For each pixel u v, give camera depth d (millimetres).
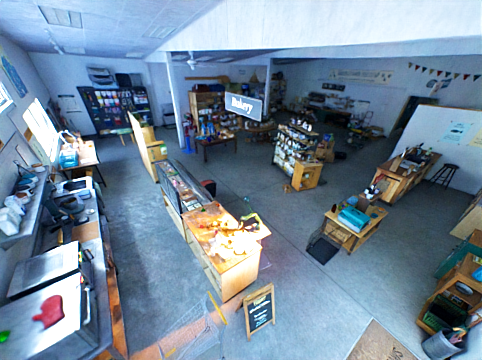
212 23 3773
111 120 8970
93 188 4156
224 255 2654
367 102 10436
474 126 5487
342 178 6484
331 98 11943
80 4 3402
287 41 2579
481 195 4652
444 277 3372
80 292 1858
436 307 2980
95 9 3600
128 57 8207
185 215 3404
